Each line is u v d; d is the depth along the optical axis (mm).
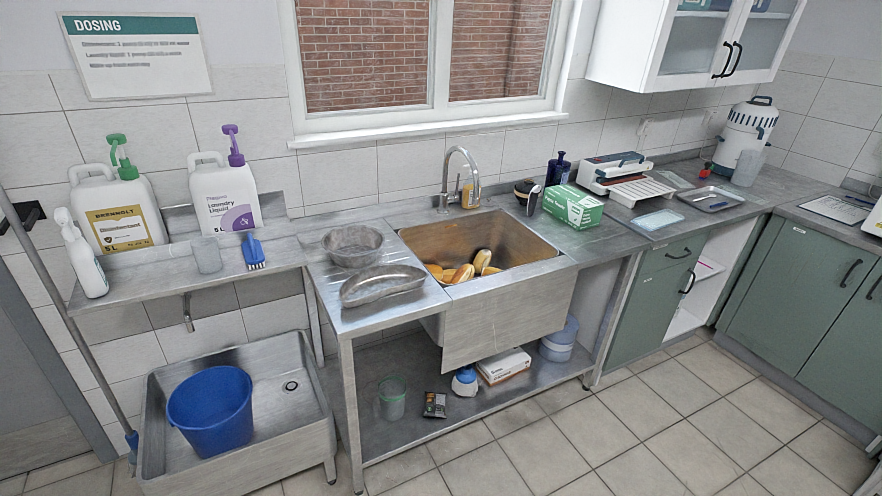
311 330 1856
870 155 2170
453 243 1874
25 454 1681
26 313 1362
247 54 1300
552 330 1702
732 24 1734
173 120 1297
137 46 1167
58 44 1101
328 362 2022
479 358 1568
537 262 1542
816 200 2110
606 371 2269
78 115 1189
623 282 1819
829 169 2328
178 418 1541
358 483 1655
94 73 1154
